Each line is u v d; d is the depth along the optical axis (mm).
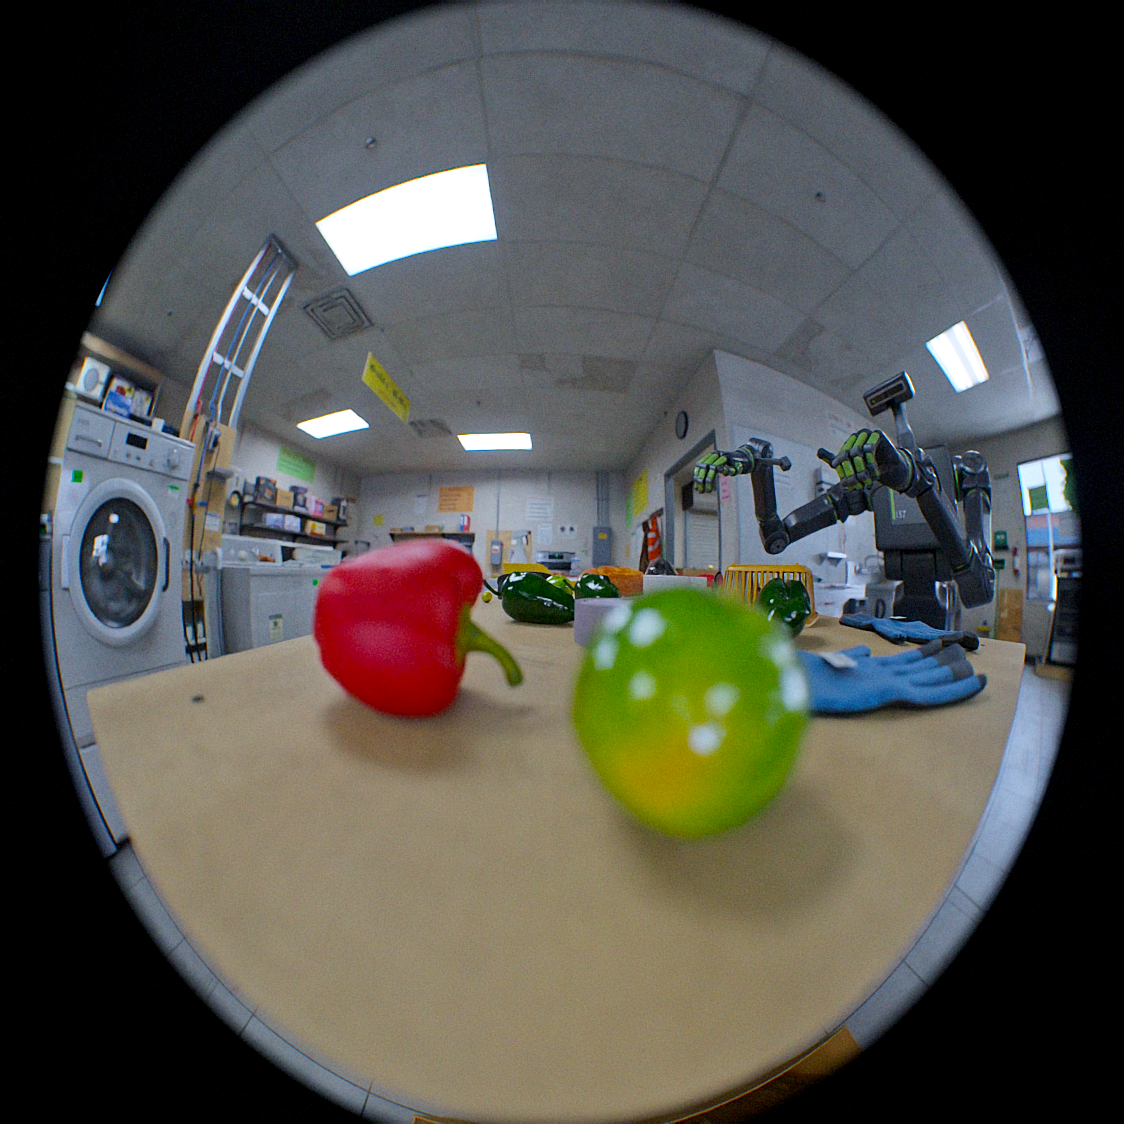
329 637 99
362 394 2818
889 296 685
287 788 51
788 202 587
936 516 215
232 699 79
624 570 955
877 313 901
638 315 1935
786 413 2162
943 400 1040
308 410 2804
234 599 930
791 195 532
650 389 3012
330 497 4812
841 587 1471
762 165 449
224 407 1900
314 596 1468
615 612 73
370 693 100
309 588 1423
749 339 1889
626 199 948
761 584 393
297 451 3675
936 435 1575
